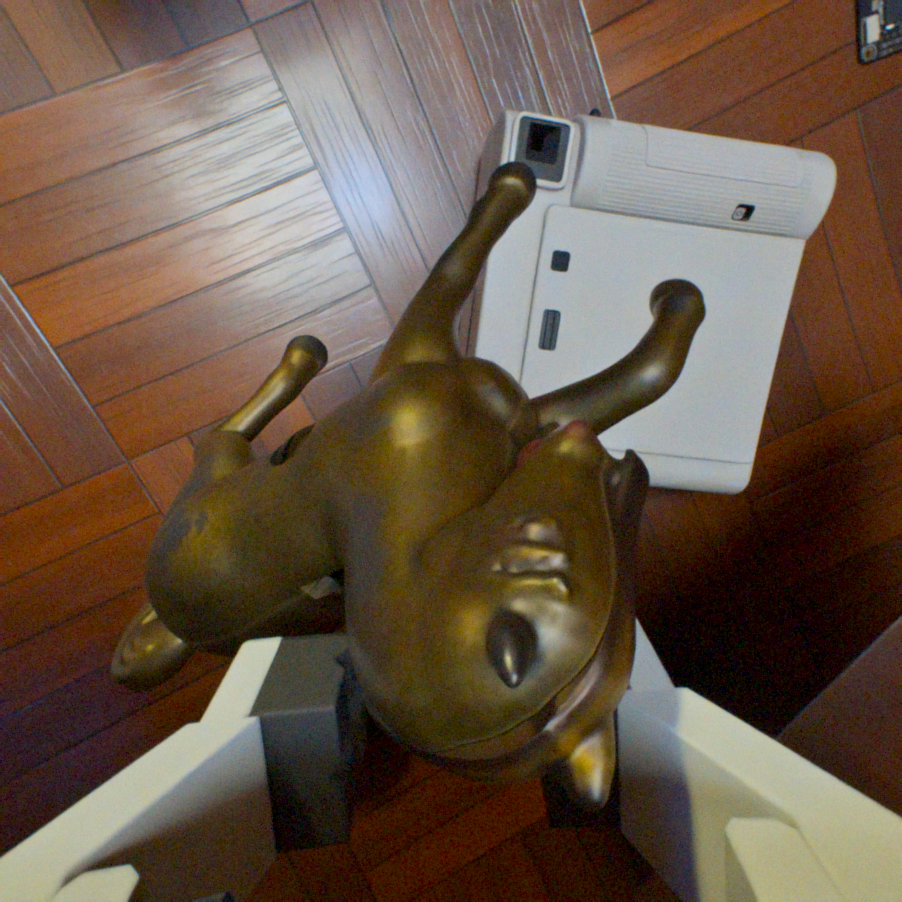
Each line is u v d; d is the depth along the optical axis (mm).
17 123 245
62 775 285
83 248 254
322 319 272
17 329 255
